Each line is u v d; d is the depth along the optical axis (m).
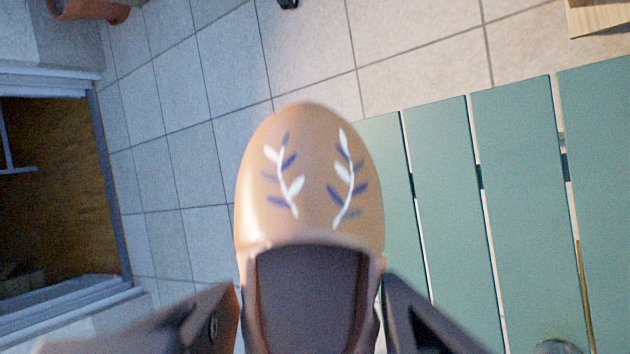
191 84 1.779
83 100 2.525
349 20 1.220
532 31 0.918
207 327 0.102
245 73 1.547
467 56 1.016
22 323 2.008
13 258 4.166
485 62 0.991
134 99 2.118
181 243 2.025
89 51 2.192
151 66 1.966
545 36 0.904
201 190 1.847
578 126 0.299
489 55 0.983
